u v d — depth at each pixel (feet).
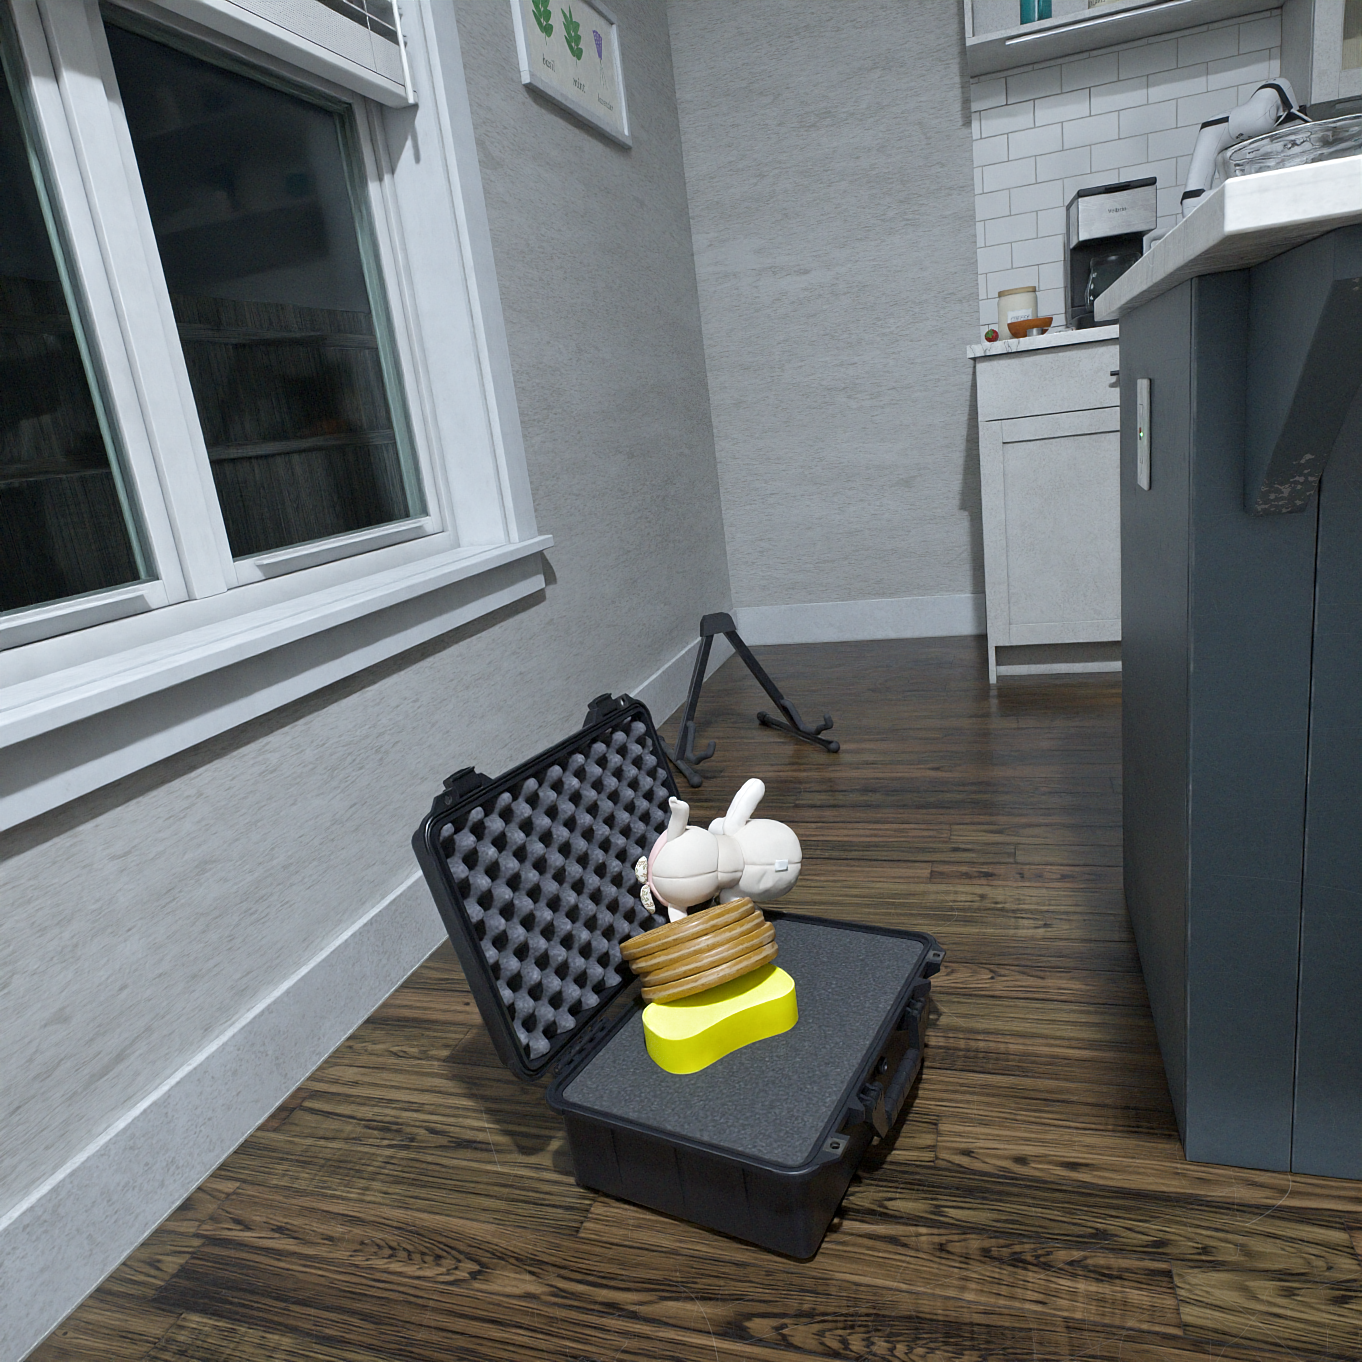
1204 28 8.900
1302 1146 3.304
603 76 8.431
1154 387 3.526
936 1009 4.466
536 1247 3.436
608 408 8.385
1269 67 8.837
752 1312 3.084
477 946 3.531
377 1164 3.939
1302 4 8.111
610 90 8.572
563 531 7.468
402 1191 3.777
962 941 4.983
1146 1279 3.027
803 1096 3.423
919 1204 3.411
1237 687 2.967
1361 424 2.686
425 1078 4.440
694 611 10.429
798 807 6.900
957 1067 4.069
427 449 6.461
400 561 6.069
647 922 4.413
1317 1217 3.167
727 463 11.362
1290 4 8.442
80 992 3.550
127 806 3.760
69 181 4.054
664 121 10.037
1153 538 3.684
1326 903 3.063
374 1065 4.583
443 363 6.385
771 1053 3.672
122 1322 3.349
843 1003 3.920
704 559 10.825
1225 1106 3.347
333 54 5.187
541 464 7.157
